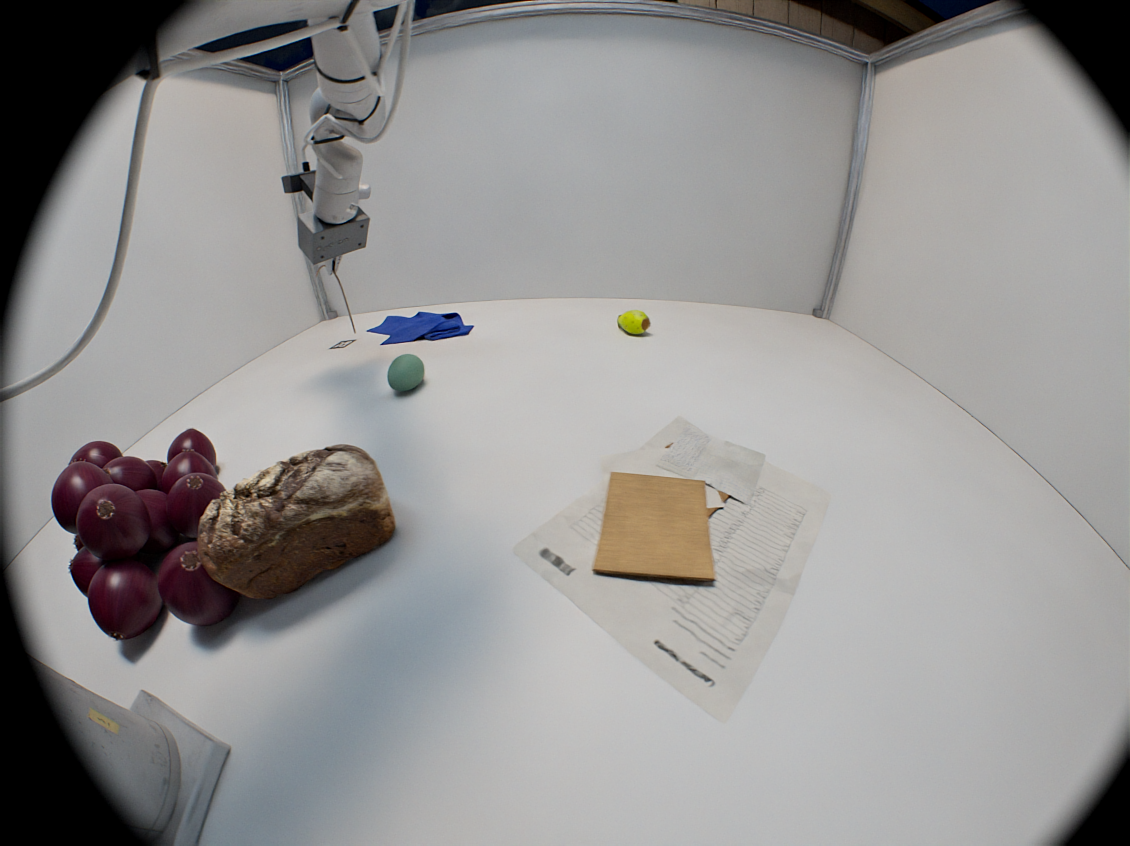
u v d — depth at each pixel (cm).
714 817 12.4
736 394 51.9
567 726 17.0
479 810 12.5
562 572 26.4
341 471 21.8
